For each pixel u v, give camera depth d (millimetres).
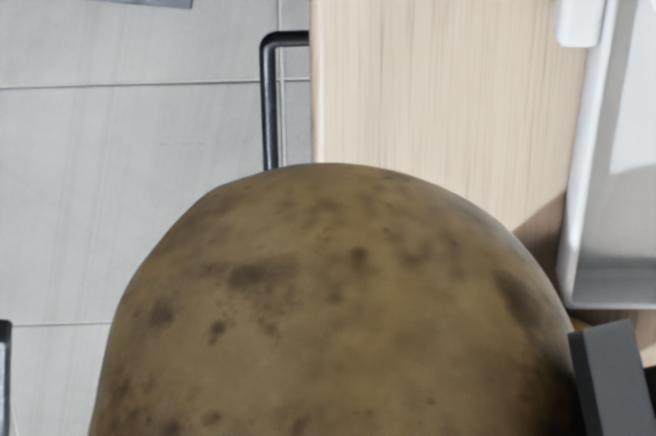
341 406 168
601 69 501
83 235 1715
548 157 544
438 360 172
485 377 174
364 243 180
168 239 188
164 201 1690
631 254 567
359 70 520
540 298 187
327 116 531
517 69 522
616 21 508
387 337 172
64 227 1707
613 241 563
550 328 185
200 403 172
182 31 1564
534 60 520
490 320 178
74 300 1770
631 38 512
